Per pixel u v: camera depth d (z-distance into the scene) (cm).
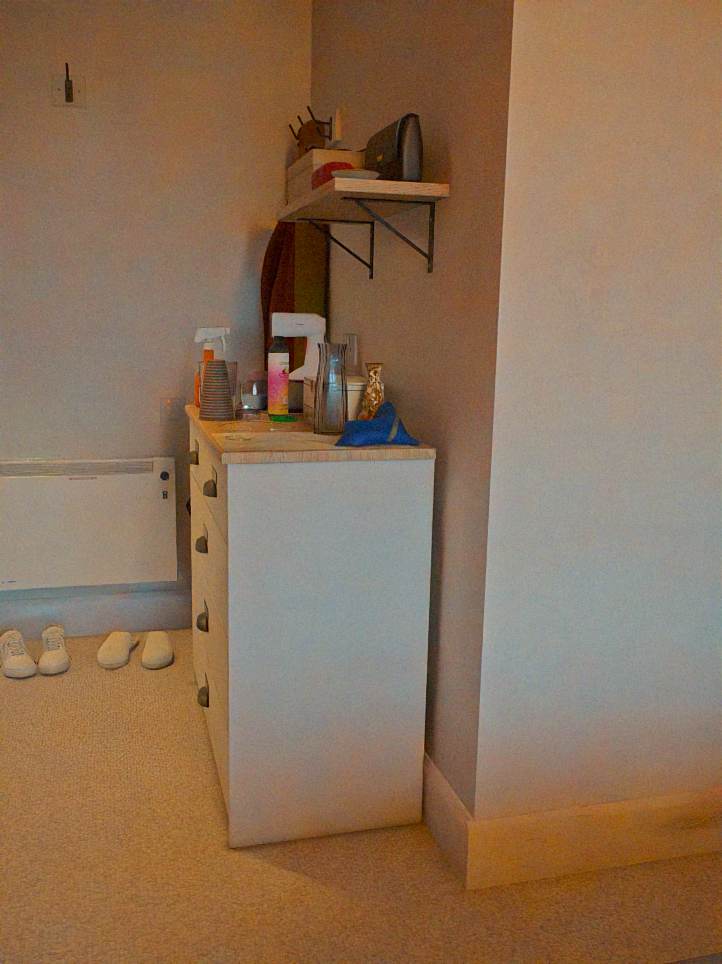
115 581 302.8
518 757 177.5
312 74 296.1
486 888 178.7
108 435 302.1
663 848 189.1
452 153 178.4
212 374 221.3
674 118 161.3
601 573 174.8
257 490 177.3
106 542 299.6
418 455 184.3
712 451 176.4
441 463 189.4
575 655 176.7
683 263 167.2
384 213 212.1
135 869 182.3
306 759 190.9
